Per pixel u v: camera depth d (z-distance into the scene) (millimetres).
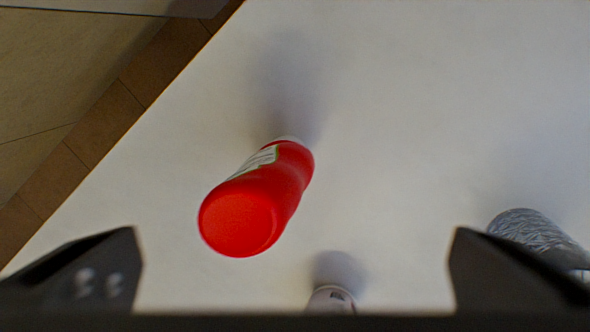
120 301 98
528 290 72
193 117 409
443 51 342
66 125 1110
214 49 382
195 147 420
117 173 450
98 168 453
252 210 254
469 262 97
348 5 346
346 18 349
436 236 397
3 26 595
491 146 359
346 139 384
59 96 926
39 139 1056
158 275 486
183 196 442
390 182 389
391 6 339
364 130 378
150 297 500
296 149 323
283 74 376
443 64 345
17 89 770
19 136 953
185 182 436
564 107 337
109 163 448
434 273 411
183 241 462
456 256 105
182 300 491
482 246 90
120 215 468
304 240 429
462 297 101
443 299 418
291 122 390
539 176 359
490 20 327
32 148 1074
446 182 378
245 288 466
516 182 365
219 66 386
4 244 1581
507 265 79
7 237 1566
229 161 417
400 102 363
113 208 467
